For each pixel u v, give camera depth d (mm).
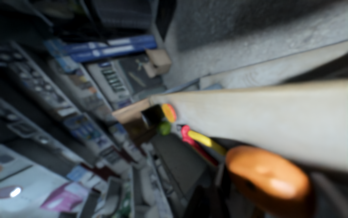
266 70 367
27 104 906
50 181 1042
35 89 824
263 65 367
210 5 540
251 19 431
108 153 1415
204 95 119
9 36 789
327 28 293
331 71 248
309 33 324
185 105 178
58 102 1013
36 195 988
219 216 60
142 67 1515
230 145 123
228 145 127
